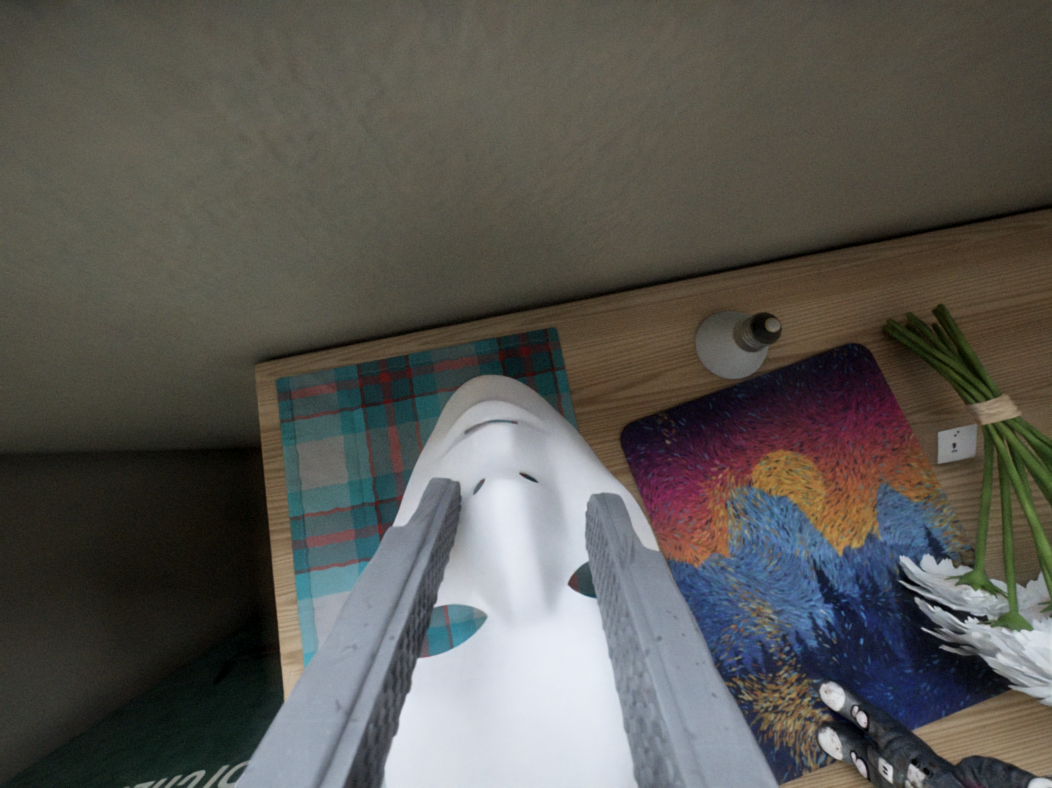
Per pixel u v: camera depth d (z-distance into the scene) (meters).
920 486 0.304
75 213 0.144
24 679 0.476
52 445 0.502
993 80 0.172
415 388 0.323
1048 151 0.249
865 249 0.339
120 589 0.601
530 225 0.214
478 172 0.165
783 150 0.192
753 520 0.302
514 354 0.327
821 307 0.331
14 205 0.135
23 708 0.470
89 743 0.464
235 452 0.893
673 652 0.076
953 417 0.315
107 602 0.580
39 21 0.089
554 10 0.108
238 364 0.340
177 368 0.321
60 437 0.470
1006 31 0.147
